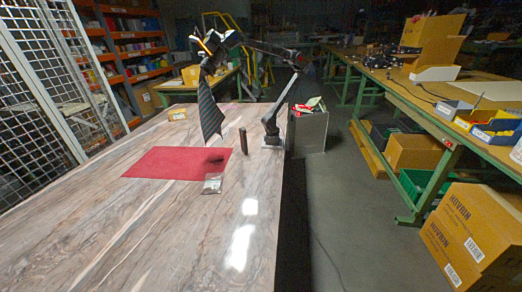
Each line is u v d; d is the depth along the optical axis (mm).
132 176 1079
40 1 1248
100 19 2837
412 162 1758
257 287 574
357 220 1538
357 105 2827
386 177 1883
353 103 3763
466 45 3583
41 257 703
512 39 3617
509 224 900
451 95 1326
